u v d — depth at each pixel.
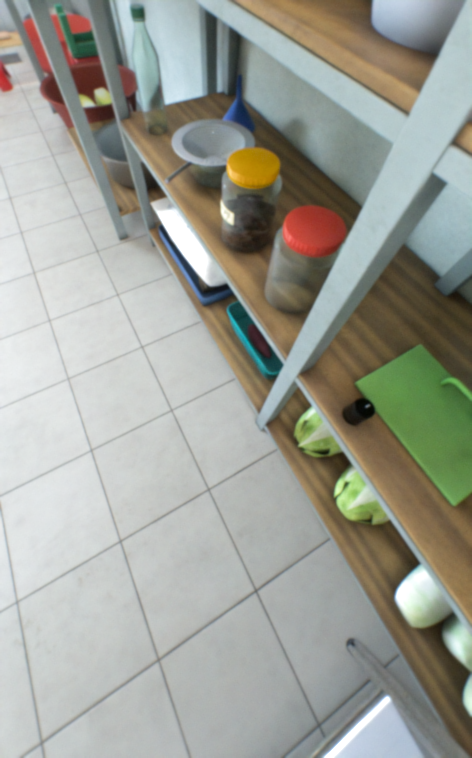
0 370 1.080
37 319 1.185
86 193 1.552
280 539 0.857
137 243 1.393
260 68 0.878
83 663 0.727
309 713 0.697
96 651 0.738
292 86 0.802
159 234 1.282
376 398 0.506
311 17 0.246
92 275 1.297
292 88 0.805
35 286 1.262
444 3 0.194
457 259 0.613
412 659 0.670
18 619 0.763
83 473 0.926
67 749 0.662
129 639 0.750
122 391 1.053
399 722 0.536
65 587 0.795
